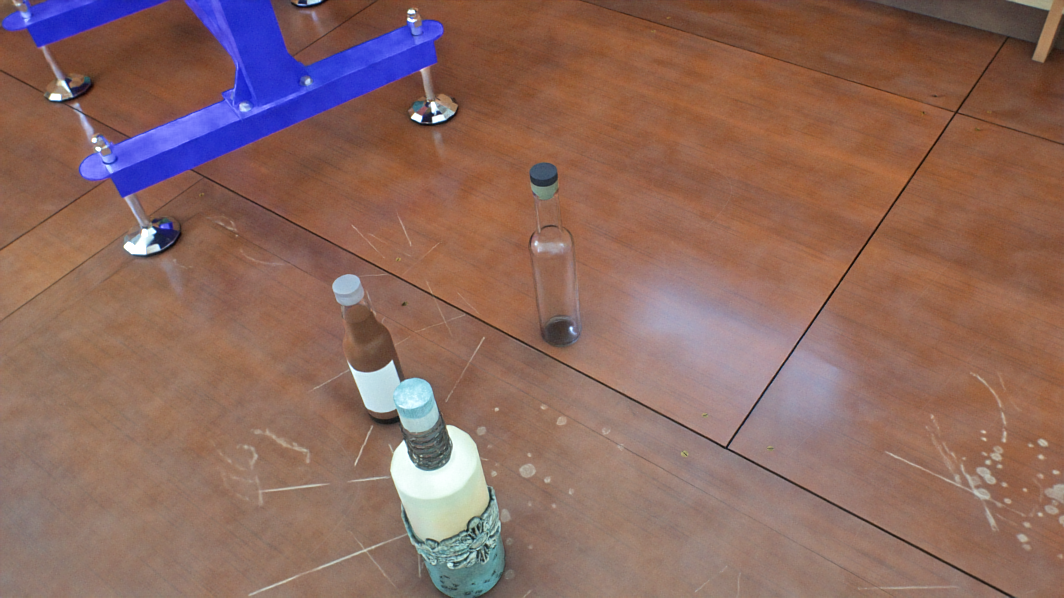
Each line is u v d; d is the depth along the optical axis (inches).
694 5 62.73
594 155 52.38
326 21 65.03
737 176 50.18
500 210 49.75
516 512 37.06
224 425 41.19
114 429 41.51
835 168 50.02
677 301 44.23
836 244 46.05
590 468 38.20
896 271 44.48
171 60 63.01
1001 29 57.36
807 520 35.84
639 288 45.01
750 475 37.40
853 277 44.43
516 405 40.72
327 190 52.05
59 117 59.24
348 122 56.43
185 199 52.47
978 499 35.90
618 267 46.10
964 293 43.19
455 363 42.63
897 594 33.55
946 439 37.86
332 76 49.93
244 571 36.18
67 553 37.34
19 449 41.14
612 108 55.34
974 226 46.17
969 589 33.47
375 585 35.35
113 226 51.32
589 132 53.89
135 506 38.62
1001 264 44.27
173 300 46.91
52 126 58.59
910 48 57.27
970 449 37.45
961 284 43.59
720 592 34.11
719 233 47.23
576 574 35.03
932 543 34.80
